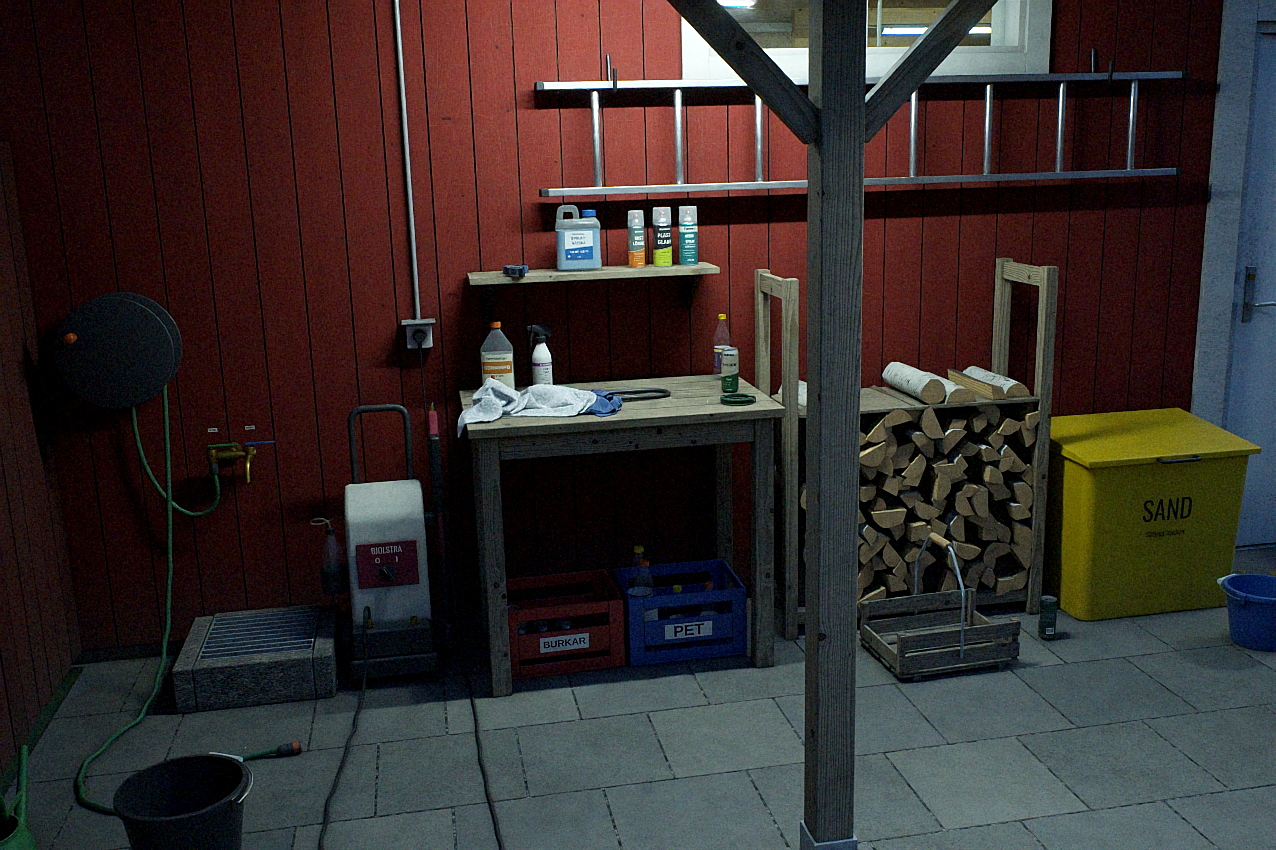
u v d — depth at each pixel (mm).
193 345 3885
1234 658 3861
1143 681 3717
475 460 4056
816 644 2589
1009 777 3183
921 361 4393
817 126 2354
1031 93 4249
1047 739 3377
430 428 3875
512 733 3494
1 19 3574
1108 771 3199
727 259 4167
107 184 3730
